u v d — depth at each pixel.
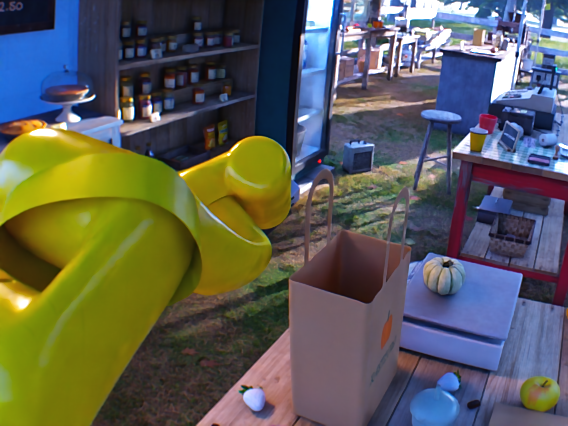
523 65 10.136
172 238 0.256
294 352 0.793
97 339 0.189
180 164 2.828
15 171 0.232
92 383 0.183
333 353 0.774
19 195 0.219
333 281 0.952
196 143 3.336
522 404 0.949
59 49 2.117
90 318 0.186
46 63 2.050
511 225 3.036
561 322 1.259
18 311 0.160
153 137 2.890
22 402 0.140
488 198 3.338
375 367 0.830
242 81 3.438
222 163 0.522
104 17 2.100
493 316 1.079
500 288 1.198
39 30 1.926
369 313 0.742
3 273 0.183
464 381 1.002
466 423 0.881
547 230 3.180
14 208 0.210
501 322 1.060
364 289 0.975
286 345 1.020
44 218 0.227
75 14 2.174
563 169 2.551
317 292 0.753
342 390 0.789
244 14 3.332
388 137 5.381
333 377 0.786
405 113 6.498
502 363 1.075
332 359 0.777
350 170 4.182
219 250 0.416
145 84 2.633
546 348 1.145
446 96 5.825
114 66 2.137
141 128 2.396
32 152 0.239
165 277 0.250
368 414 0.839
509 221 3.039
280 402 0.853
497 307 1.116
